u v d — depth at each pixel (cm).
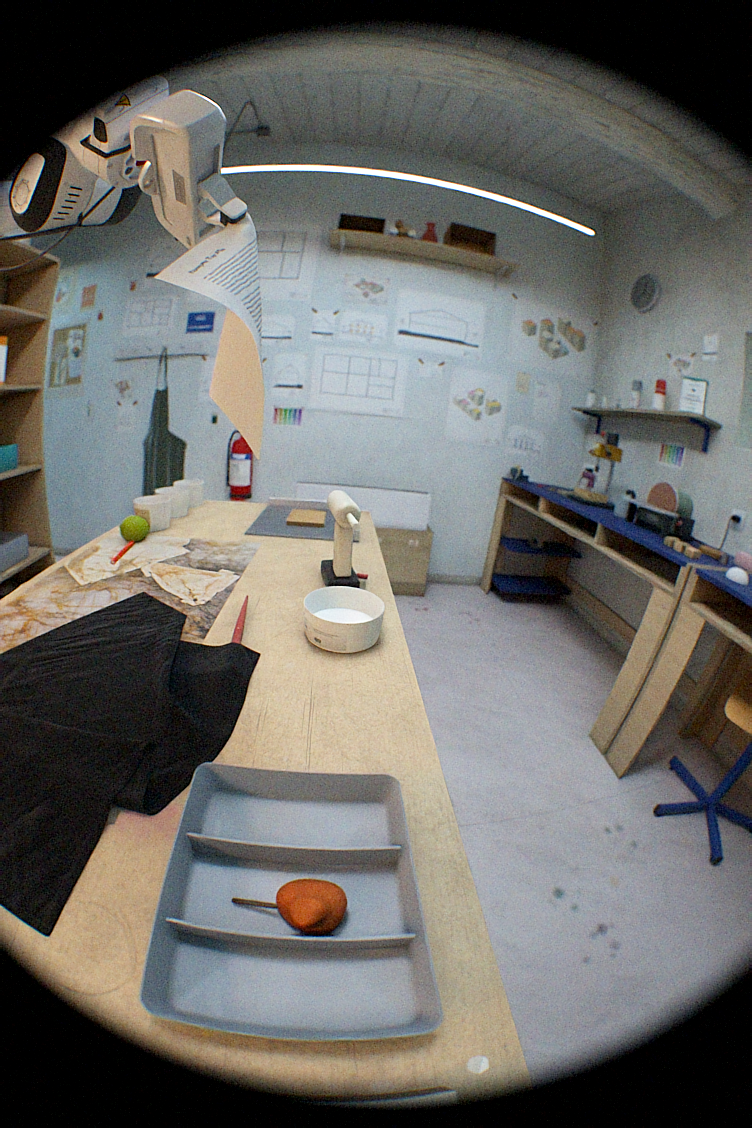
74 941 10.1
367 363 222.0
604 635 223.7
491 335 222.3
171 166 15.6
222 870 19.4
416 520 243.5
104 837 18.6
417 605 245.5
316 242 187.0
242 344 30.2
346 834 24.4
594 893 73.0
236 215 21.4
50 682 31.3
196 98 10.3
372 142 152.3
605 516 160.3
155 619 48.3
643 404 189.5
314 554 81.6
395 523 242.6
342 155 159.8
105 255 162.5
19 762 20.3
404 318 213.5
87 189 17.6
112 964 10.0
